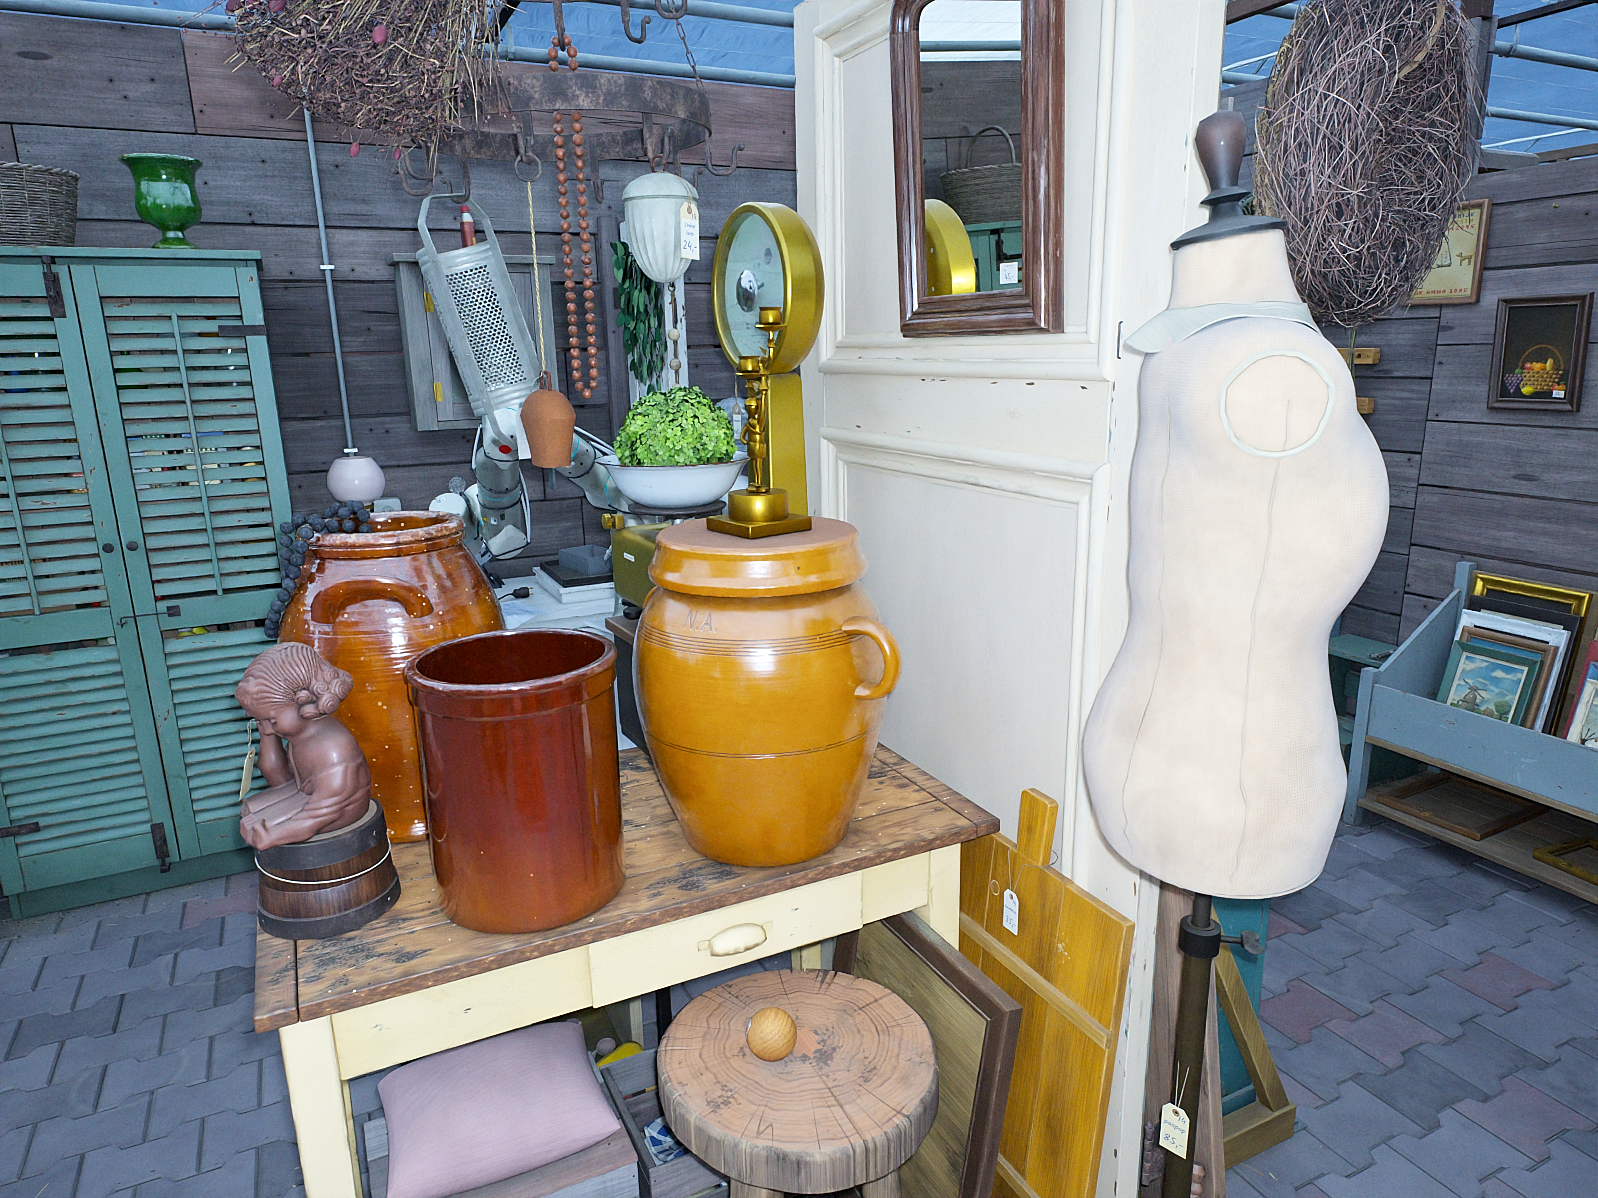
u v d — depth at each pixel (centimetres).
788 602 135.9
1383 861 293.1
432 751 127.7
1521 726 288.1
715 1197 162.6
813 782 139.9
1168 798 102.1
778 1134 123.7
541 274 320.0
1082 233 136.2
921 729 189.8
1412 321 321.5
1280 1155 188.3
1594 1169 183.7
